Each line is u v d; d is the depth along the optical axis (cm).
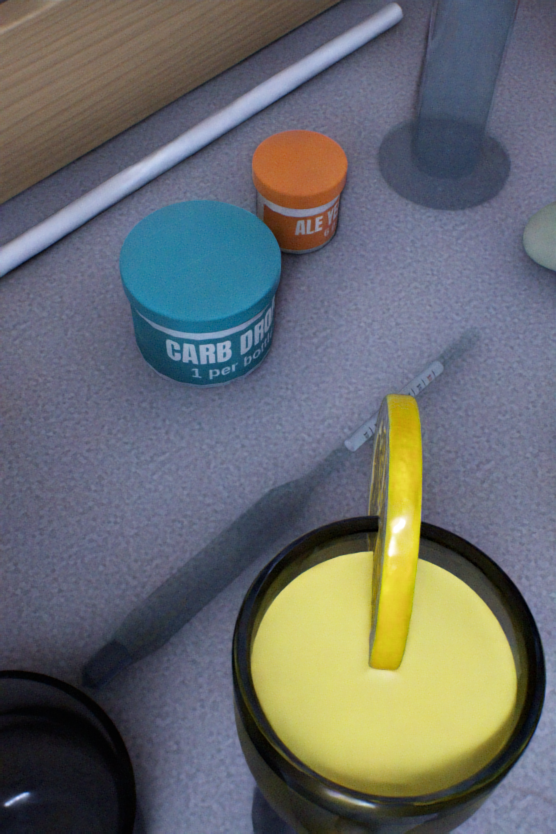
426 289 50.7
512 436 46.1
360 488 44.6
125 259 44.3
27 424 46.2
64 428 46.1
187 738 38.7
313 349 48.6
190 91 58.4
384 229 52.8
